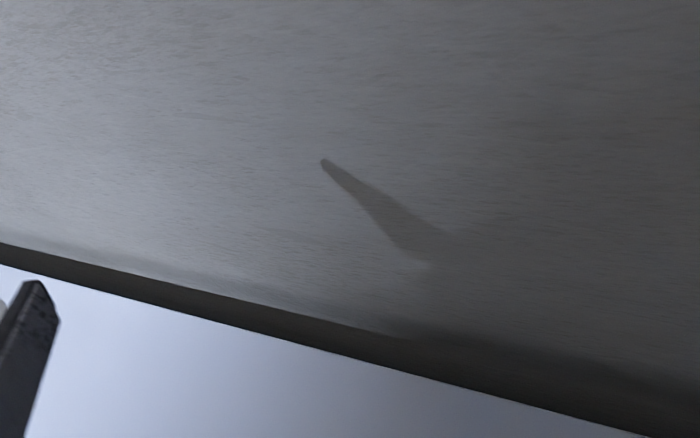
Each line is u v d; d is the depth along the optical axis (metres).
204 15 0.174
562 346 0.284
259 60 0.183
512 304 0.265
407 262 0.271
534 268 0.228
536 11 0.128
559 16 0.127
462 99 0.162
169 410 0.385
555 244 0.207
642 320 0.230
